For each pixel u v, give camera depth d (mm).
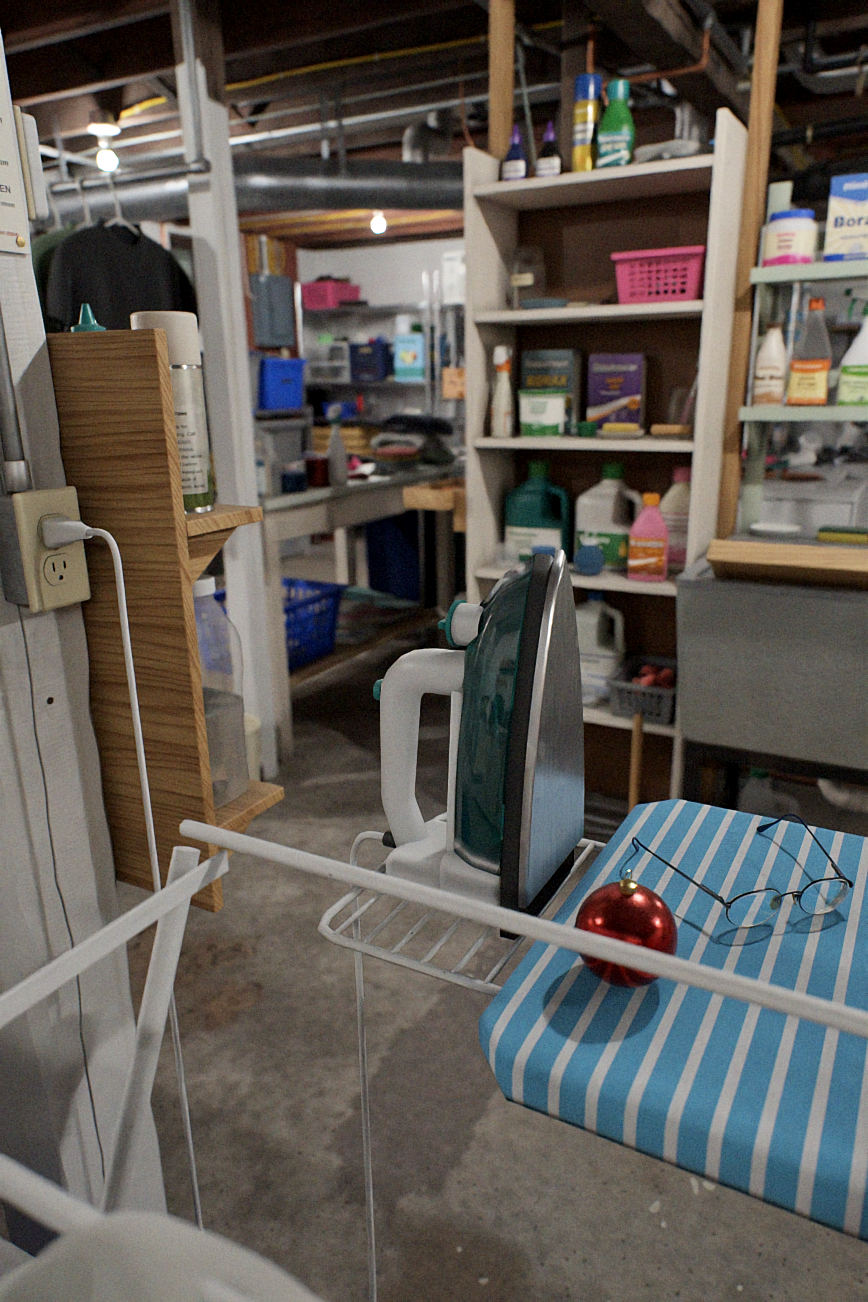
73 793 997
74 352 889
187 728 957
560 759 668
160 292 2575
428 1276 1325
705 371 1998
